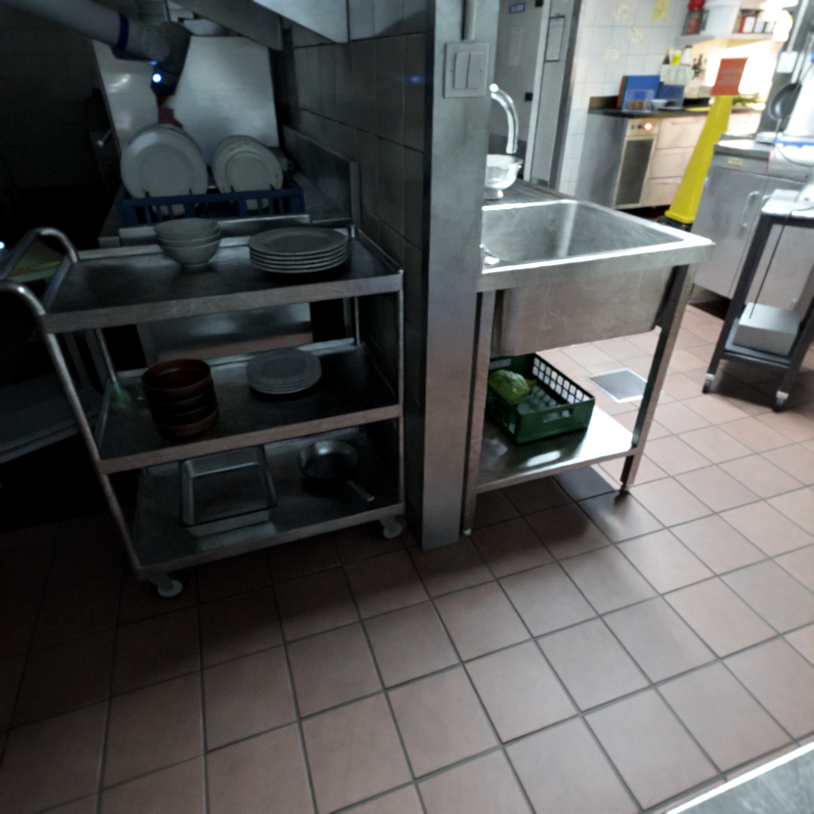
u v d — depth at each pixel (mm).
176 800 1121
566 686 1321
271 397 1496
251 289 1216
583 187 5197
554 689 1314
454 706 1280
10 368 2697
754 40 4861
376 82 1310
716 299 3476
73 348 2176
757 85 5430
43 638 1434
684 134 4772
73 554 1677
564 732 1231
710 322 3175
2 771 1169
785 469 2024
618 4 4591
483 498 1888
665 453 2107
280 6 1366
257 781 1149
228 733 1229
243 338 1740
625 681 1332
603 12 4582
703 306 3378
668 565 1638
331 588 1567
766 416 2327
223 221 1515
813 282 2679
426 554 1673
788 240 2703
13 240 4629
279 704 1284
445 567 1629
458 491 1598
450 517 1644
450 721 1251
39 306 1031
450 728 1238
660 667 1363
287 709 1274
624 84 4856
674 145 4793
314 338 2470
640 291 1503
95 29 1692
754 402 2424
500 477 1673
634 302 1518
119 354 2815
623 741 1215
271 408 1448
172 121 2242
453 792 1131
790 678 1341
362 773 1160
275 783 1146
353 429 1960
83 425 1170
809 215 2008
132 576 1606
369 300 1733
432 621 1473
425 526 1626
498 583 1583
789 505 1861
